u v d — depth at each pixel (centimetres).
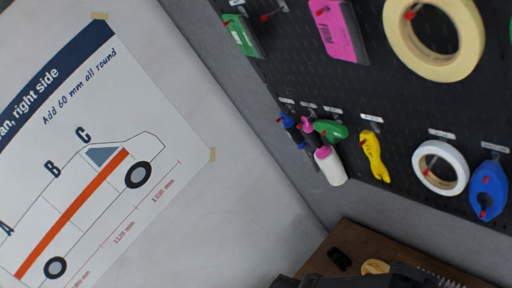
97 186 93.5
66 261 90.6
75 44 81.7
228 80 102.4
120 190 98.0
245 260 132.1
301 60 64.2
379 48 46.8
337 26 45.2
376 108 58.5
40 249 85.0
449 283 74.2
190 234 115.3
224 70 98.7
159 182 105.0
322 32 48.6
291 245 145.3
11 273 79.4
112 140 93.8
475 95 38.7
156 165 103.4
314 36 55.7
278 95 82.7
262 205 131.0
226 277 128.5
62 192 87.3
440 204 64.8
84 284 95.1
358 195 98.3
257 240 133.4
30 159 80.1
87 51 84.2
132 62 92.5
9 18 68.5
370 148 62.4
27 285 83.0
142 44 93.1
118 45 89.0
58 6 76.2
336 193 110.2
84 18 81.5
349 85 59.3
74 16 79.7
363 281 54.9
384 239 104.0
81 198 91.1
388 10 35.7
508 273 63.3
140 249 105.3
